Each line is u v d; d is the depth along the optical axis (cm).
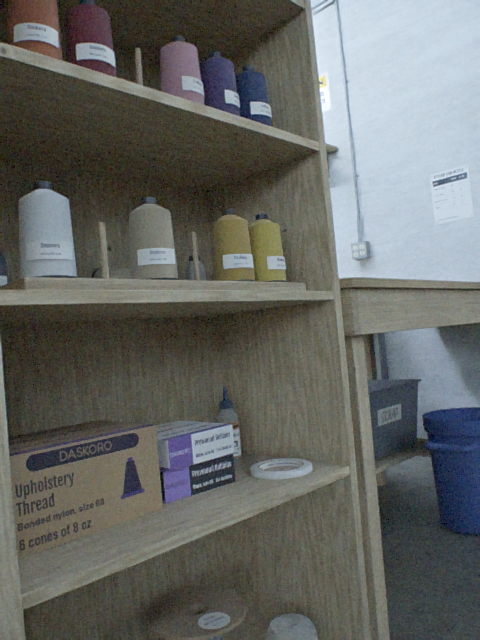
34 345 87.8
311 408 99.4
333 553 96.7
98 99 68.8
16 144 80.8
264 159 98.3
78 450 69.3
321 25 341.2
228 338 114.7
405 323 112.6
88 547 64.8
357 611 93.3
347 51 328.1
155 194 108.1
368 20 316.7
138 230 74.6
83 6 70.0
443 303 126.3
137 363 101.5
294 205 100.6
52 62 60.7
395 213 309.2
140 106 72.0
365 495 100.7
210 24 99.6
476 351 278.6
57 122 74.5
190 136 84.2
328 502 97.2
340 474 91.8
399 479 231.3
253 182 108.0
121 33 99.9
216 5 93.9
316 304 97.8
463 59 277.4
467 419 185.6
